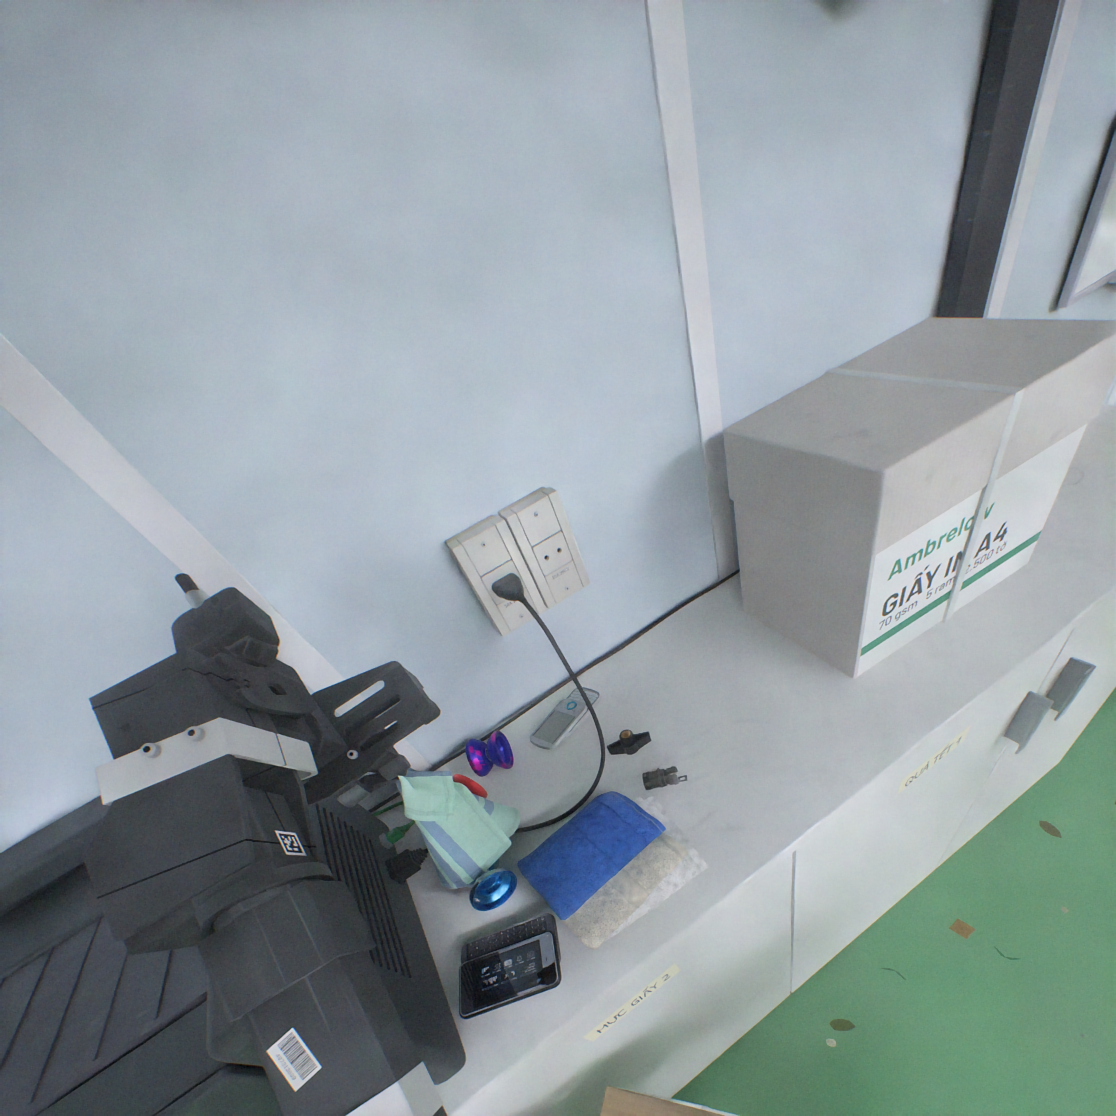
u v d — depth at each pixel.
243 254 0.362
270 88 0.328
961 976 1.120
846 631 0.569
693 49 0.427
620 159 0.444
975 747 0.707
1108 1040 0.990
